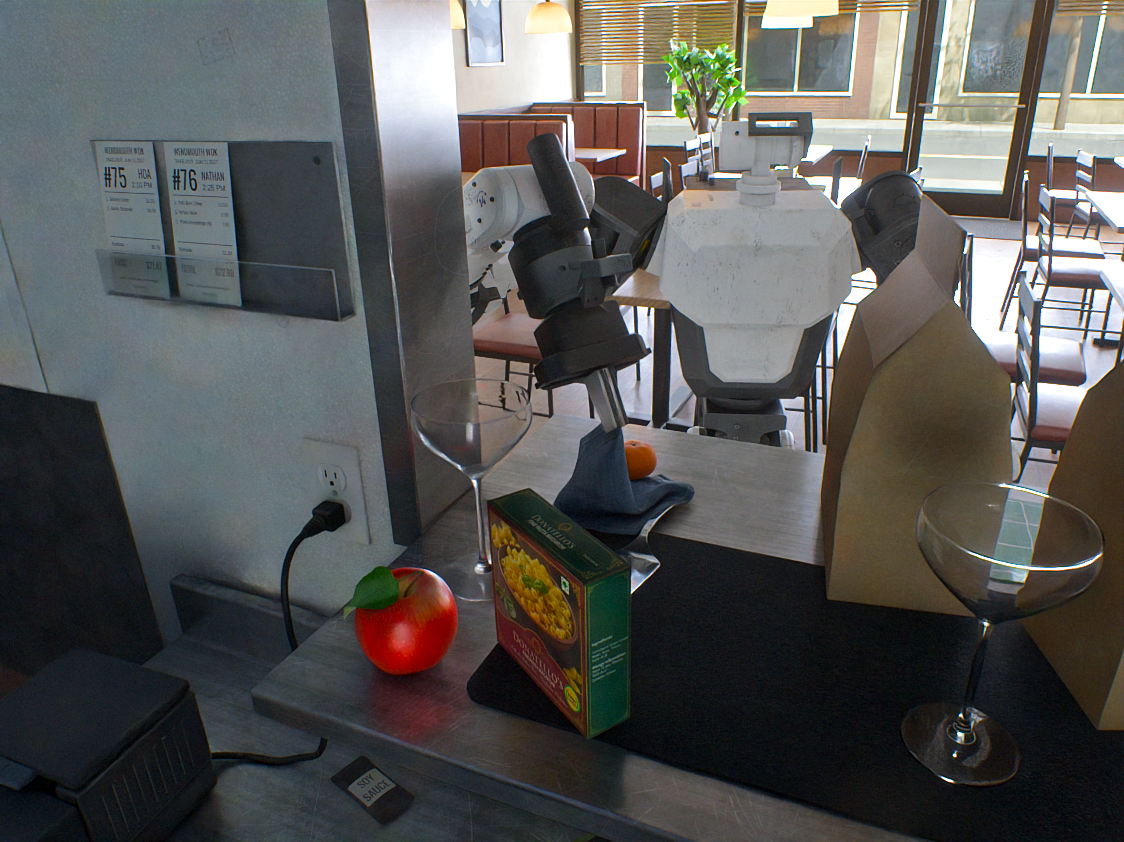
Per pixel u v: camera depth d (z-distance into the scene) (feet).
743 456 3.161
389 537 2.800
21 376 3.316
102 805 2.178
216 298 2.601
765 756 1.791
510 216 2.682
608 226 3.913
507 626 2.081
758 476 3.009
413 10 2.267
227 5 2.261
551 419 3.524
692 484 2.965
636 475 2.961
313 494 2.843
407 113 2.312
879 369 2.028
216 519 3.148
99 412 3.193
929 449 2.092
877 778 1.727
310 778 2.657
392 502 2.713
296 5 2.176
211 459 3.024
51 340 3.145
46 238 2.934
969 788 1.695
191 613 3.264
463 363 2.805
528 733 1.885
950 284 1.936
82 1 2.461
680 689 1.990
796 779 1.731
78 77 2.582
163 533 3.324
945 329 1.961
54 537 3.662
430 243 2.514
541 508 1.960
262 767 2.701
